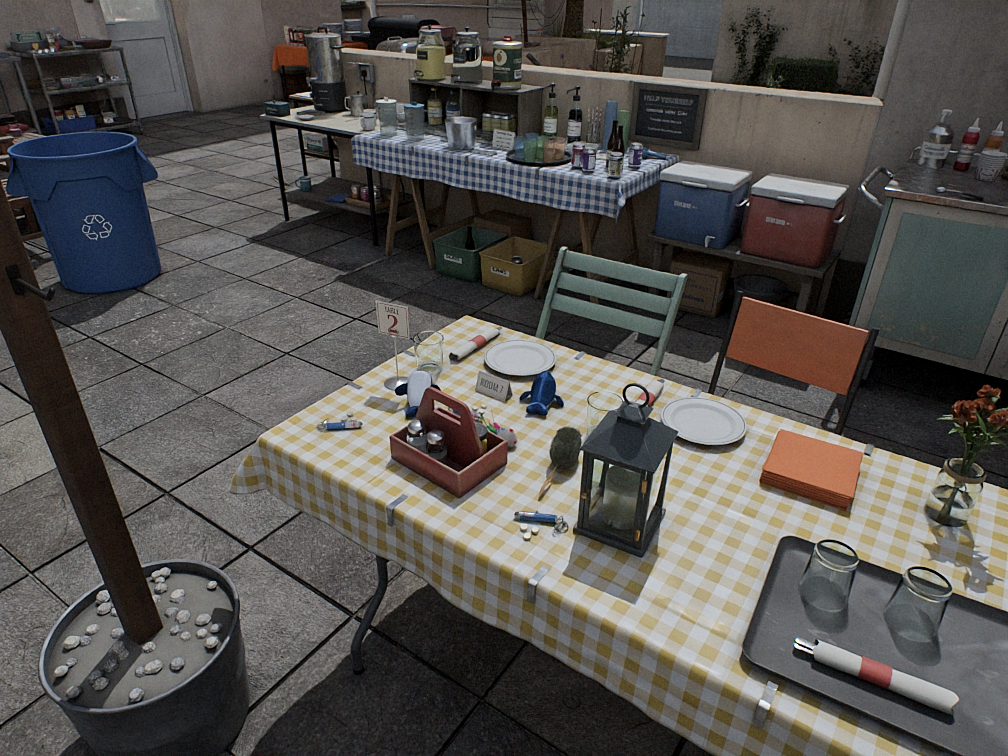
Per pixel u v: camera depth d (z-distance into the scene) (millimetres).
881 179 3284
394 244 4693
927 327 2830
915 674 1028
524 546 1251
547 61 7156
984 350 2748
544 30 8825
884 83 3341
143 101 8286
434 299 3935
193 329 3598
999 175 2872
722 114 3576
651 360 3347
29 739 1705
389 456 1477
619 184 3266
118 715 1424
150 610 1550
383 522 1373
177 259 4435
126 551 1452
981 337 2732
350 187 5093
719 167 3536
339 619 2021
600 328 3636
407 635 1974
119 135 4019
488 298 3952
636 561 1222
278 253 4537
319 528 2344
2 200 1075
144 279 4074
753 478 1421
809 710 980
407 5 9893
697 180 3376
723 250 3451
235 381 3158
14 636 1964
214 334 3552
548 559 1225
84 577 2152
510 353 1852
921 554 1241
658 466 1144
